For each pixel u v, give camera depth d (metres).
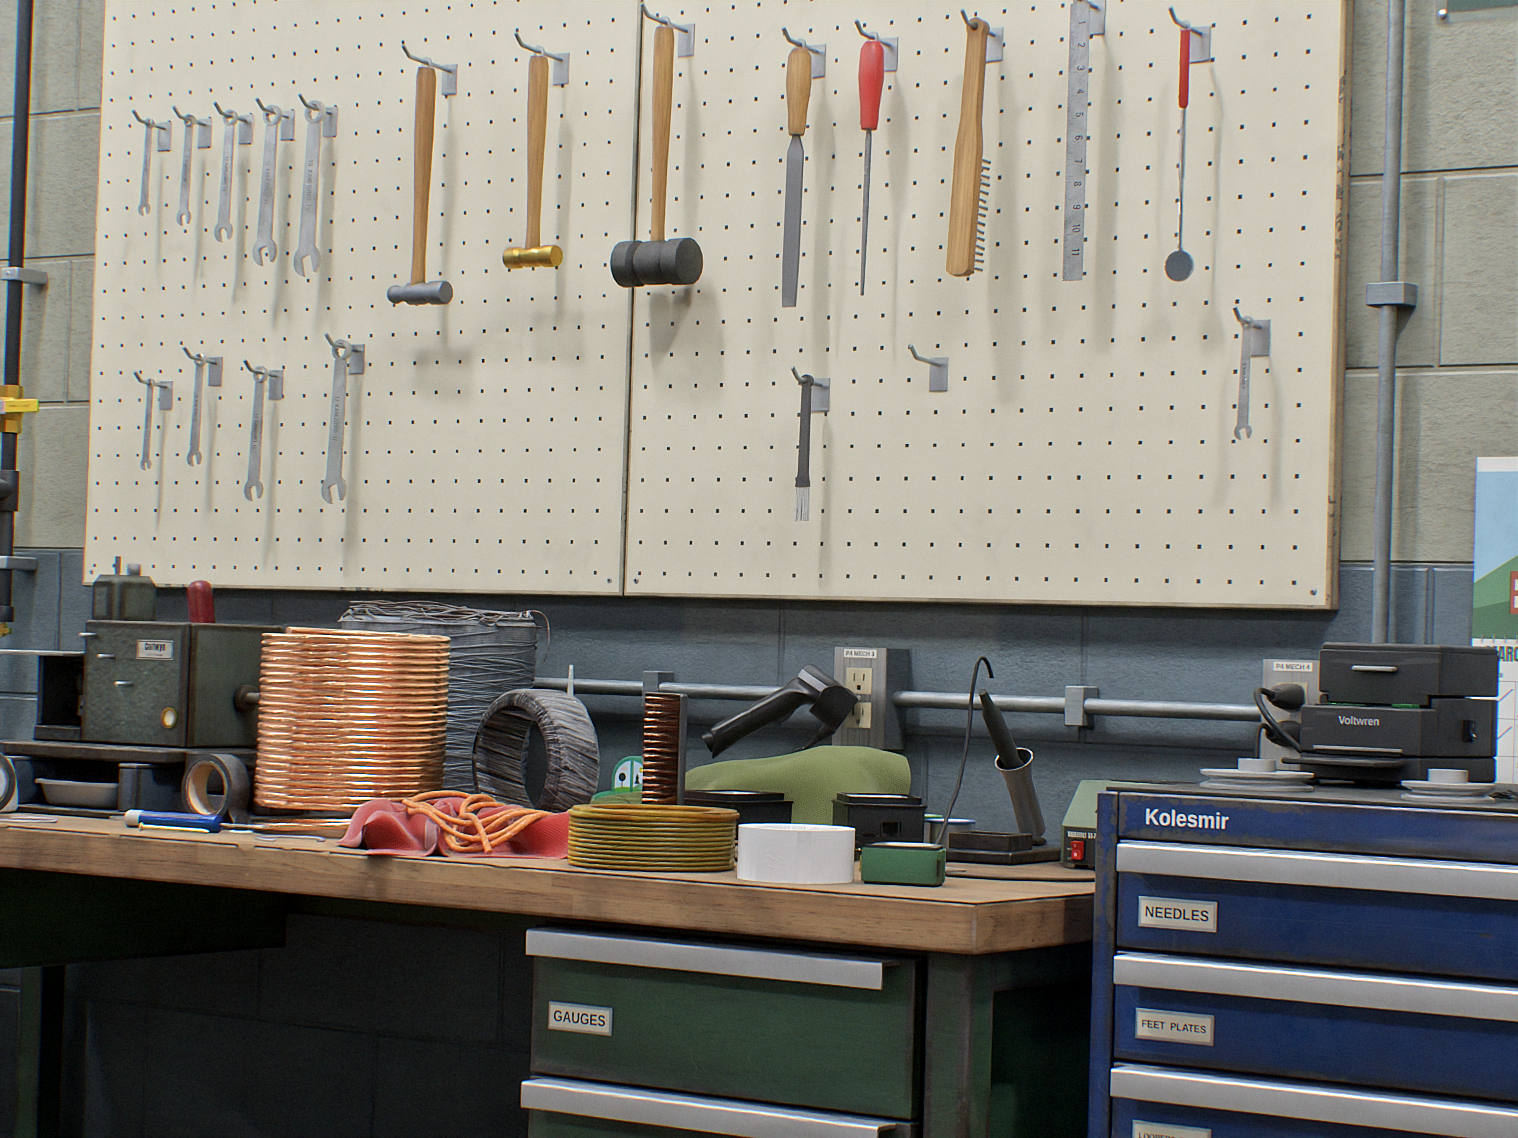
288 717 3.501
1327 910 2.800
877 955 2.960
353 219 4.292
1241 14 3.569
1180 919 2.877
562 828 3.296
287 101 4.367
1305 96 3.521
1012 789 3.474
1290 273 3.523
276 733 3.509
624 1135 3.109
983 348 3.738
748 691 3.900
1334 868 2.765
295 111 4.358
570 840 3.178
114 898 3.991
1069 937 2.986
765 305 3.913
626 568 4.016
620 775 3.913
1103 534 3.640
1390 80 3.461
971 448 3.742
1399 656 3.121
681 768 3.307
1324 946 2.800
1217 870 2.827
